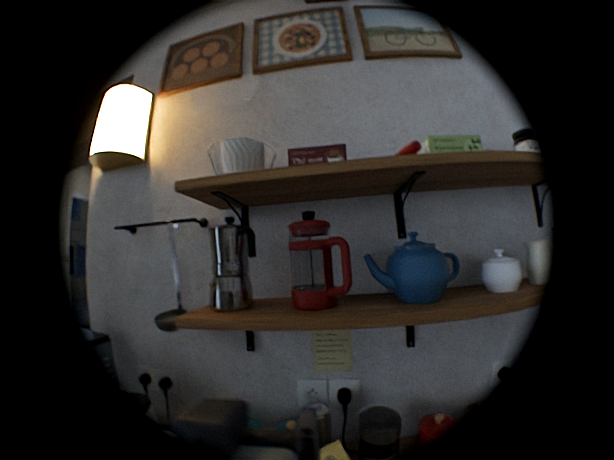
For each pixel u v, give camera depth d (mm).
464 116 593
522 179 485
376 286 573
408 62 634
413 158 395
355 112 635
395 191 568
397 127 614
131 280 668
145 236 678
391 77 634
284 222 624
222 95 701
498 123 577
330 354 567
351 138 627
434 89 613
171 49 750
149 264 665
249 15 738
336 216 607
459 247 557
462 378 515
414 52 616
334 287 436
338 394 528
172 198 679
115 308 666
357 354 559
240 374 590
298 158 494
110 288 676
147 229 680
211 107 701
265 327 394
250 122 674
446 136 459
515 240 537
